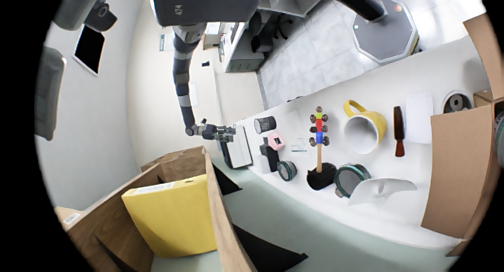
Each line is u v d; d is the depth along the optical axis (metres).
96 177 0.574
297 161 0.672
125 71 1.623
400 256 0.118
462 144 0.068
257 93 2.812
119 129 1.327
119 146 1.238
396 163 0.261
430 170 0.171
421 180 0.190
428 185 0.169
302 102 0.566
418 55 0.178
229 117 2.499
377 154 0.313
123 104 1.543
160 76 2.012
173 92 2.103
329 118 0.457
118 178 0.988
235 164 1.262
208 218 0.341
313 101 0.510
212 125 0.760
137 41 1.790
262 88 2.865
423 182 0.184
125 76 1.632
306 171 0.620
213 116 2.374
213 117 2.372
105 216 0.121
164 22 0.234
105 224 0.103
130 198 0.237
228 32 1.906
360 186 0.286
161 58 2.038
